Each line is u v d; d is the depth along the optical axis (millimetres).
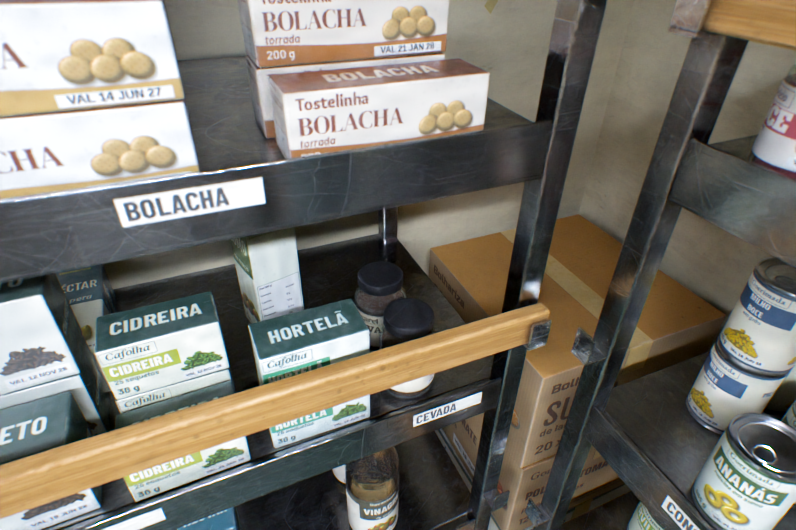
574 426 683
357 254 953
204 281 875
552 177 508
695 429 648
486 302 908
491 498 819
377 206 445
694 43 417
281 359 534
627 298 544
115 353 538
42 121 341
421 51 500
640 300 552
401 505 920
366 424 611
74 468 429
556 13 441
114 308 794
